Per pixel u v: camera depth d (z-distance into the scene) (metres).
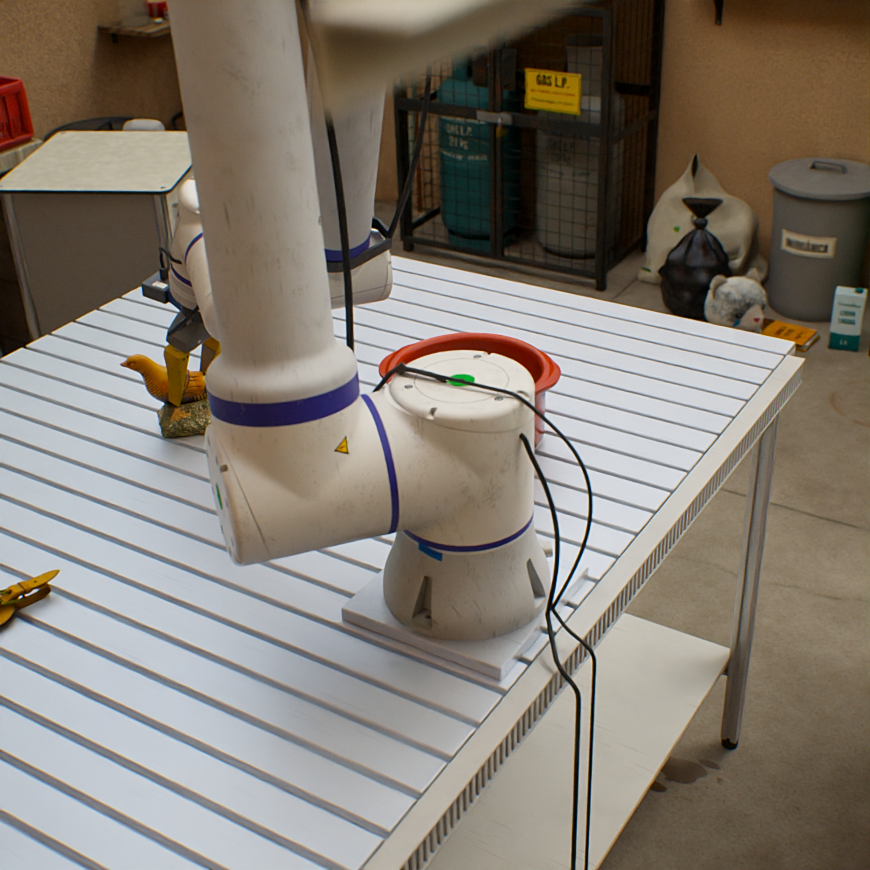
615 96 4.348
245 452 1.278
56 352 2.144
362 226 1.526
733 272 4.262
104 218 2.989
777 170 4.102
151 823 1.239
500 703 1.373
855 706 2.622
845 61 4.077
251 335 1.244
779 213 4.082
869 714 2.600
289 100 1.177
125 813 1.251
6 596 1.529
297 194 1.208
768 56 4.198
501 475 1.357
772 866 2.277
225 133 1.167
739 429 1.856
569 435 1.851
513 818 2.100
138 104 4.575
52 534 1.675
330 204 1.478
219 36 1.133
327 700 1.382
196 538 1.665
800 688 2.674
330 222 1.502
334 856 1.196
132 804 1.261
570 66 4.262
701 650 2.447
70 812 1.255
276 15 1.146
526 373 1.384
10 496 1.759
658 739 2.245
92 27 4.304
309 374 1.255
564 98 4.154
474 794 1.301
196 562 1.610
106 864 1.197
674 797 2.425
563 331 2.149
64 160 3.139
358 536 1.348
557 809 2.114
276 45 1.153
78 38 4.263
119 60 4.445
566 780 2.169
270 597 1.543
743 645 2.388
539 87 4.183
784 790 2.431
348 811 1.244
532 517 1.444
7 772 1.304
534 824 2.087
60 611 1.533
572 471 1.766
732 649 2.406
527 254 4.760
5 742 1.342
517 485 1.380
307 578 1.578
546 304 2.245
